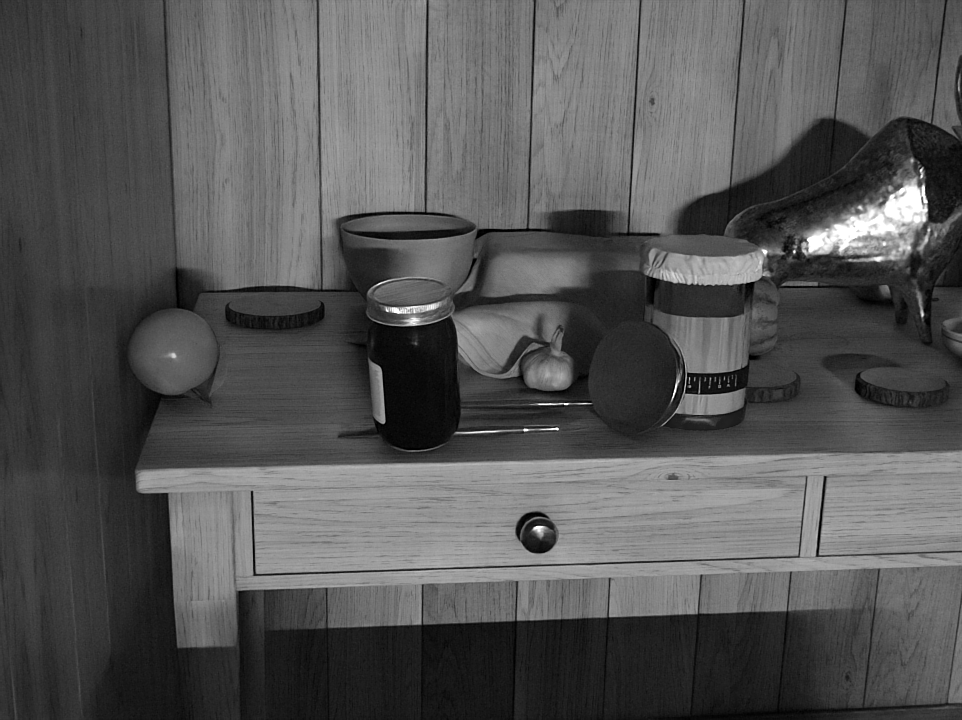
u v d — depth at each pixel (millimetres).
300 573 1165
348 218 1691
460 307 1538
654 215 1738
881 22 1700
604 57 1671
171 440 1144
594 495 1173
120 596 1189
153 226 1462
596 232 1735
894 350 1470
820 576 1925
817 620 1946
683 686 1951
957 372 1393
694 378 1182
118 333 1201
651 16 1663
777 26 1685
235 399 1256
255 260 1692
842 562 1225
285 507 1141
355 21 1621
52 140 919
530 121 1684
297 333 1487
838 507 1205
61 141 951
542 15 1646
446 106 1665
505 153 1691
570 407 1254
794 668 1965
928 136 1468
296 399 1260
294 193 1673
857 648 1968
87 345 1043
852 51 1706
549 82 1671
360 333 1492
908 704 2008
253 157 1654
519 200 1711
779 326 1561
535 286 1496
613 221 1734
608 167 1712
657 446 1155
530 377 1282
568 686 1928
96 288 1087
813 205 1481
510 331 1361
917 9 1701
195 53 1609
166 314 1205
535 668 1913
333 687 1882
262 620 1728
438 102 1662
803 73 1707
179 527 1119
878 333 1539
